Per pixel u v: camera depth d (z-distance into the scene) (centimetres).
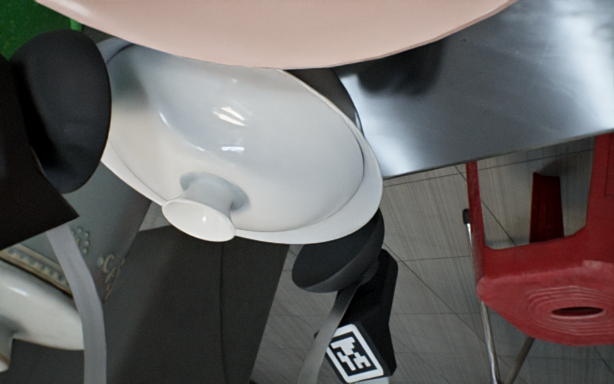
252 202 17.1
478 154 21.5
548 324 100.6
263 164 15.5
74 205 23.5
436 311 219.4
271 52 11.2
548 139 19.9
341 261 21.0
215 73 14.4
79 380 84.7
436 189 153.8
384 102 20.5
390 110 20.8
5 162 11.1
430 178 150.8
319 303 245.7
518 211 152.2
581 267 82.8
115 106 16.1
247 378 122.4
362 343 17.4
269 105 14.6
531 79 17.9
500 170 140.3
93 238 24.1
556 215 128.3
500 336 222.4
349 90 20.5
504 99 18.9
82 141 12.7
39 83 12.6
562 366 230.0
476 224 101.1
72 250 12.3
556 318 97.5
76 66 12.7
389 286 19.2
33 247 22.0
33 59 12.8
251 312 122.6
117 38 14.3
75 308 22.6
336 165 16.0
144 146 16.4
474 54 17.7
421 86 19.4
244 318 119.8
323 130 15.2
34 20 19.2
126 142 16.7
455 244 174.8
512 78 18.1
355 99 20.8
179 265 98.8
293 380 366.9
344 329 17.7
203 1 11.8
